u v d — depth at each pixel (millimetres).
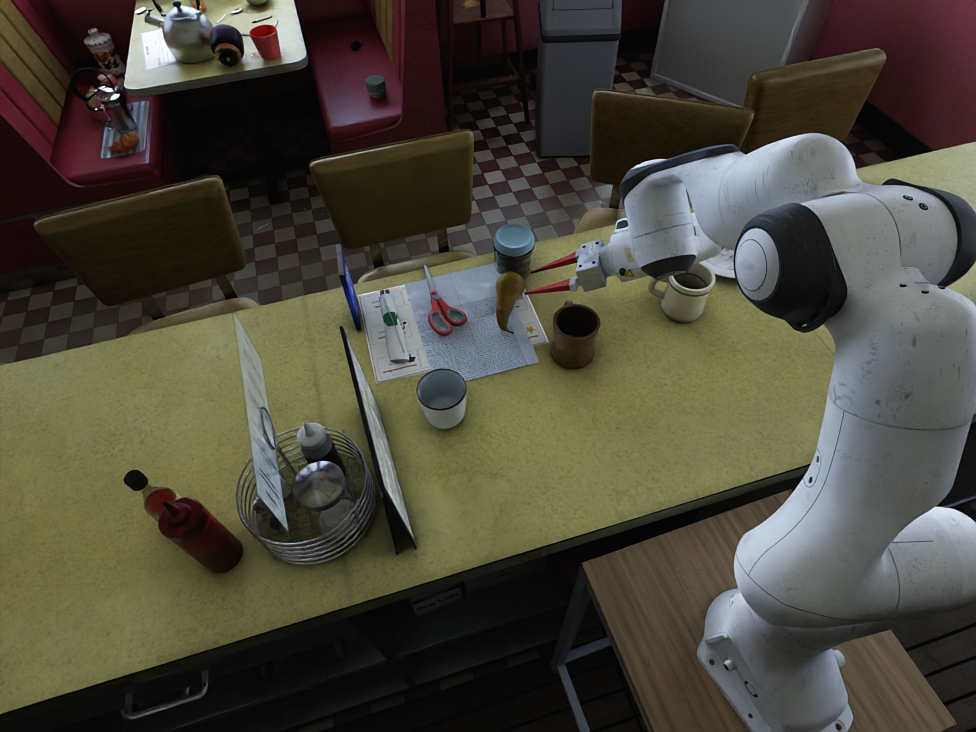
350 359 881
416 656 1594
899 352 481
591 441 1046
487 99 3518
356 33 3081
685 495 979
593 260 1051
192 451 1061
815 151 576
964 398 481
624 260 1017
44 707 847
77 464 1053
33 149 2243
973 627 1705
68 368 1186
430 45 2368
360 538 947
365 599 896
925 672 1641
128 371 1176
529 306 1243
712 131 1609
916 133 2934
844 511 547
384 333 1212
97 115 2510
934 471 506
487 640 1612
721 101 3376
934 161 1492
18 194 2355
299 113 3496
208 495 1008
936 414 484
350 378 1147
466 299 1261
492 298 1260
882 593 562
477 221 2854
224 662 960
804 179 577
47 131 2409
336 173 1508
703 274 1176
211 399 1128
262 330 1229
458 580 941
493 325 1214
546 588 1349
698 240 920
